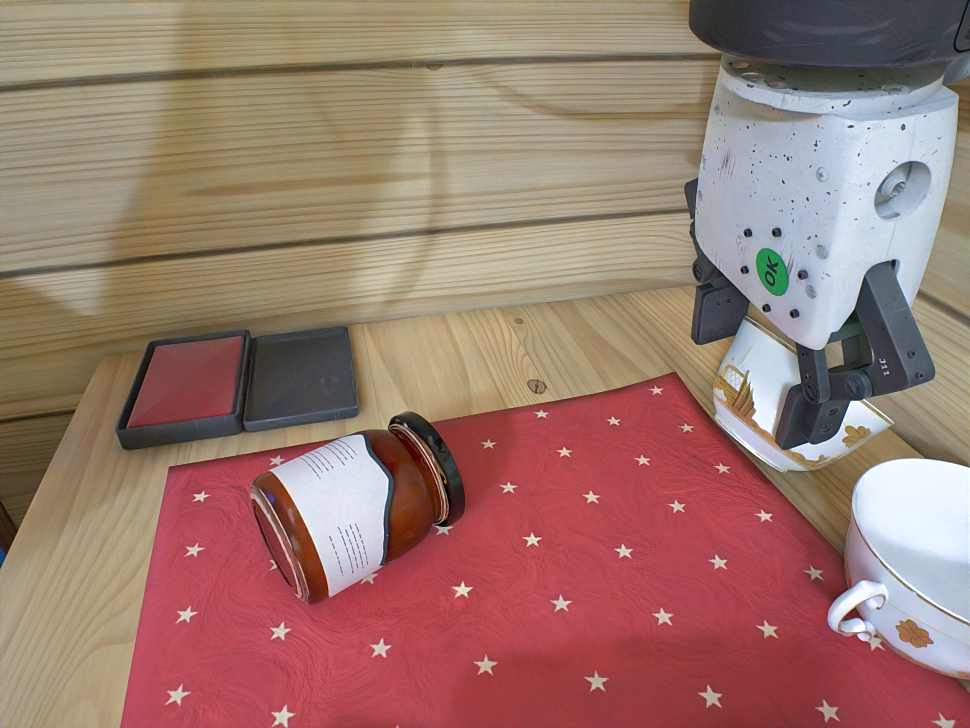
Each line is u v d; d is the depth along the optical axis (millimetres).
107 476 349
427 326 497
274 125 411
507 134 453
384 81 414
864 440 312
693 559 300
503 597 282
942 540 282
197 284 455
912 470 277
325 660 256
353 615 274
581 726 233
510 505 331
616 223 514
